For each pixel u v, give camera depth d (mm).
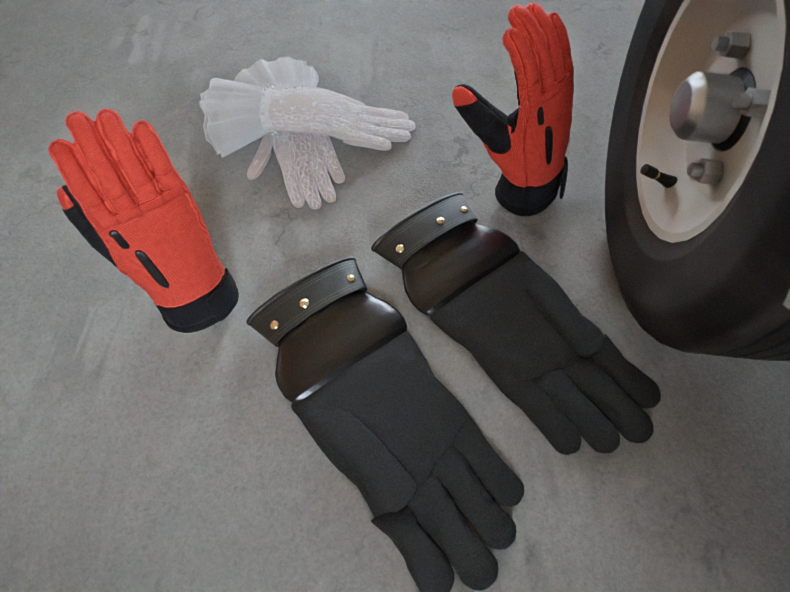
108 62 770
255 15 834
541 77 493
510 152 549
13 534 433
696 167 427
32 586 413
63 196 448
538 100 497
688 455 473
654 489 458
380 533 438
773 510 448
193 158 665
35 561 422
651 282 446
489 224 612
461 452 462
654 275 443
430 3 855
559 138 541
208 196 632
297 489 456
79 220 449
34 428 481
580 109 720
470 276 548
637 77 529
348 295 531
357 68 763
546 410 479
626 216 525
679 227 439
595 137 691
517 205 608
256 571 422
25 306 550
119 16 834
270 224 610
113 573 419
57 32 812
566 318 515
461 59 776
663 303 416
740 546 433
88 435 479
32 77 752
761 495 455
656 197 497
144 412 491
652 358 524
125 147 402
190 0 858
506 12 844
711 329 358
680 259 401
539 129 521
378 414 472
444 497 440
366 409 474
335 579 420
